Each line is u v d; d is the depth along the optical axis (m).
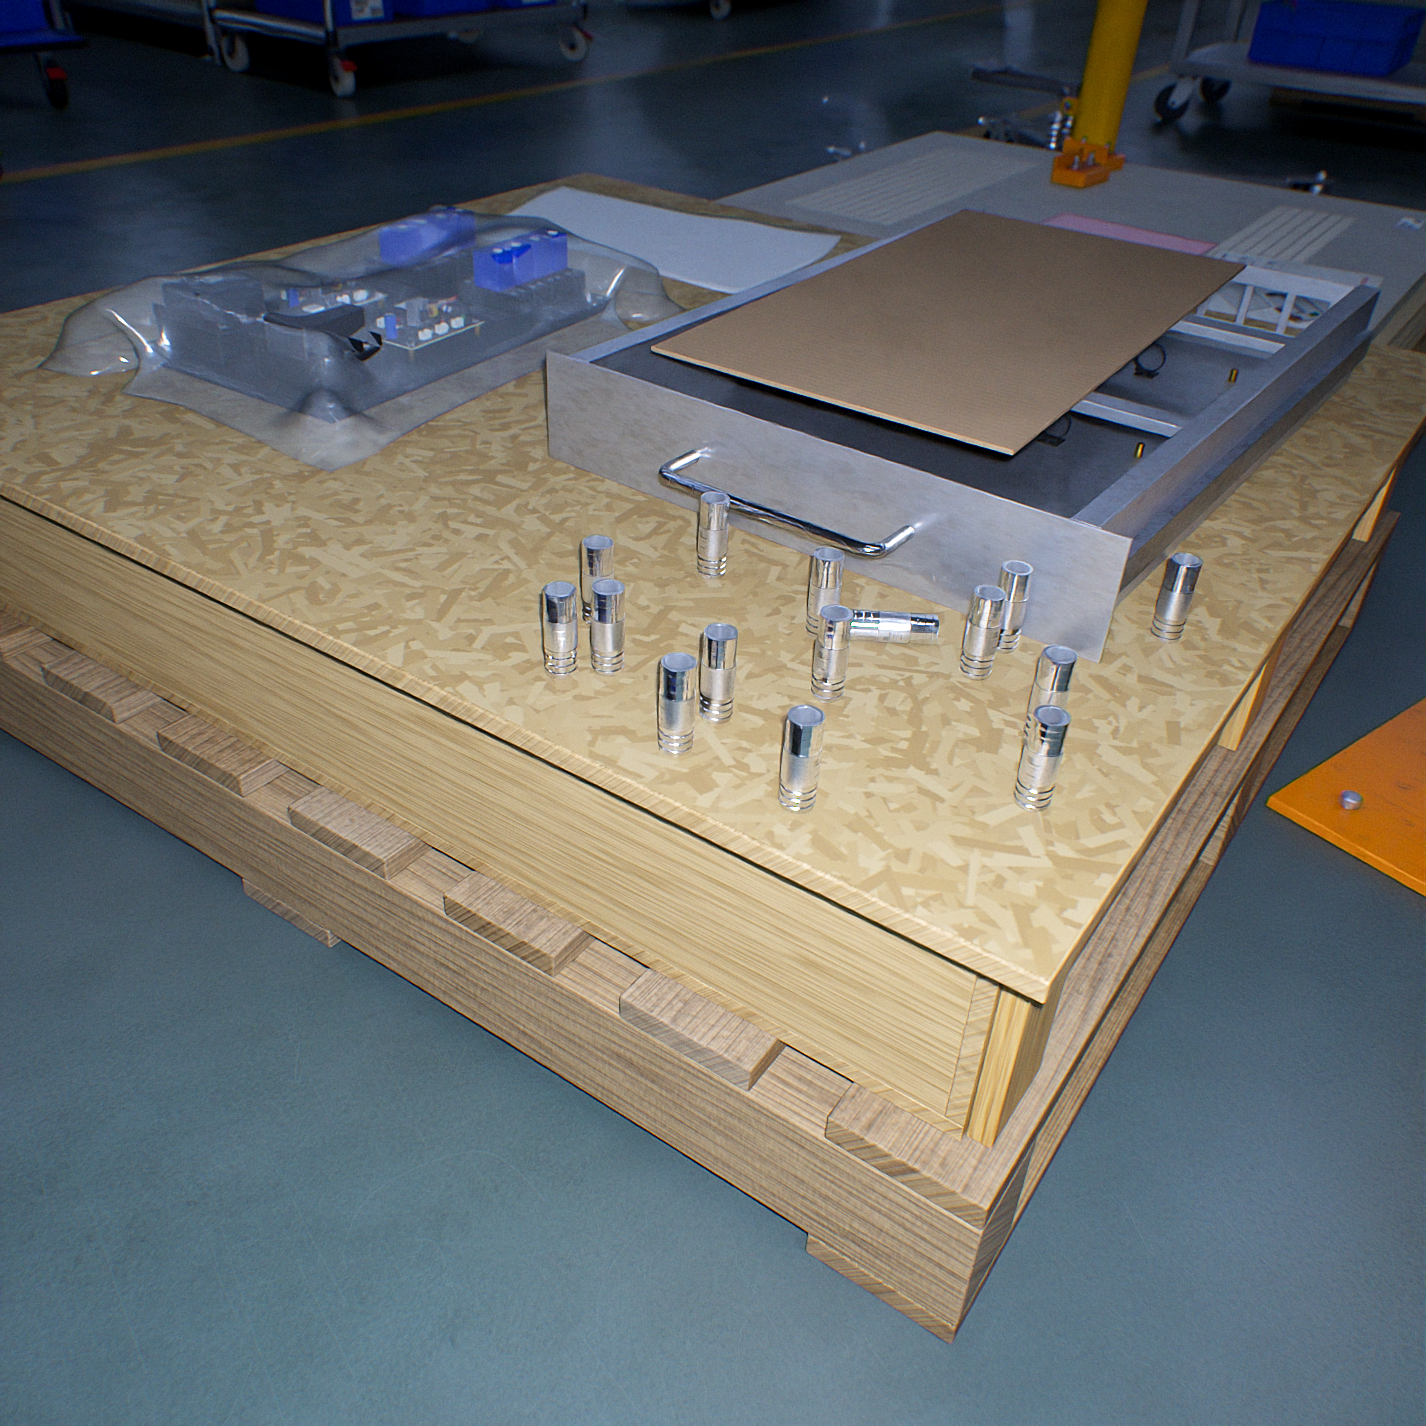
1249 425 1.001
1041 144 3.207
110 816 1.109
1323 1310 0.792
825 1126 0.748
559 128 3.543
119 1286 0.767
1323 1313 0.790
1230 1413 0.738
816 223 1.857
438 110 3.650
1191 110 4.218
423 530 0.926
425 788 0.873
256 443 1.034
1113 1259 0.811
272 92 3.727
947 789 0.706
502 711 0.746
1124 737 0.755
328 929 0.981
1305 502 1.038
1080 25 5.894
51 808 1.114
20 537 1.047
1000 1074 0.685
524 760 0.795
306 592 0.846
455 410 1.111
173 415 1.070
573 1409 0.720
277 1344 0.742
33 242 2.435
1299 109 4.307
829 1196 0.763
